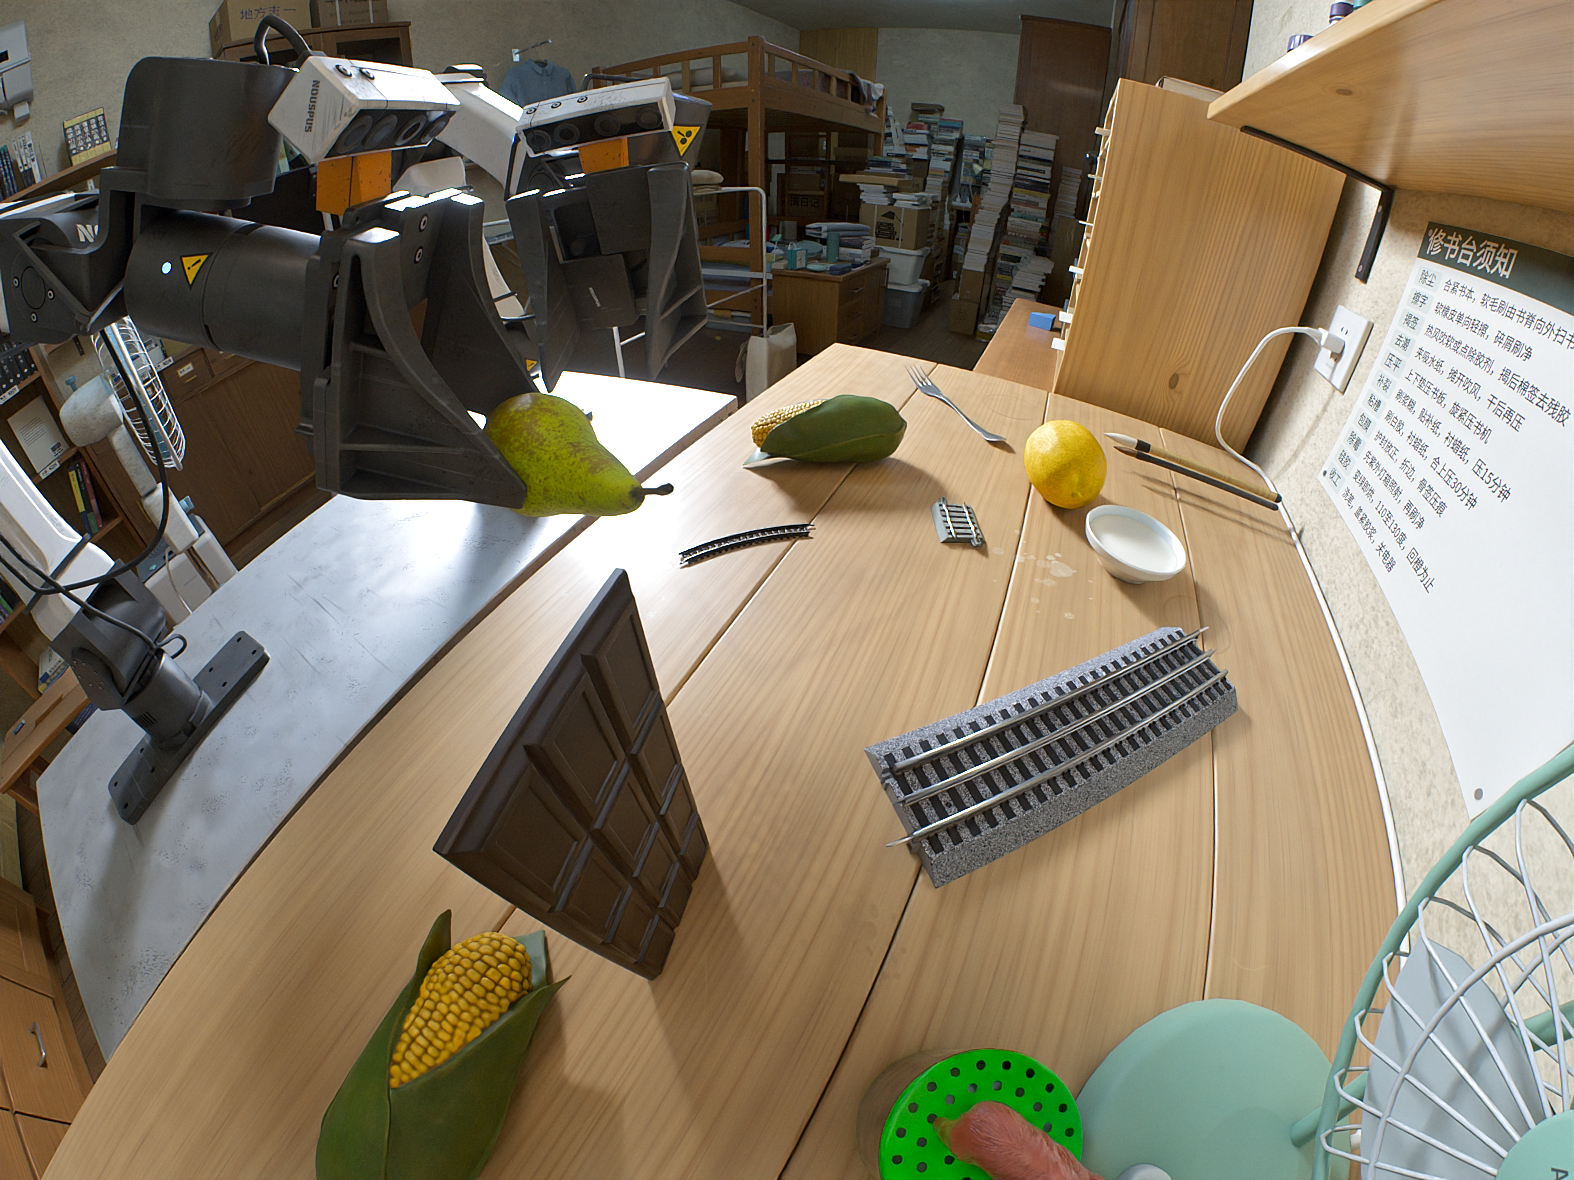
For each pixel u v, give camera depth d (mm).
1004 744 269
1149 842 234
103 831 198
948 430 551
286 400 1609
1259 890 206
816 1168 139
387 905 200
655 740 152
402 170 345
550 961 195
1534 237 103
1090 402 678
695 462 490
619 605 118
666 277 258
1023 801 245
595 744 116
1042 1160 80
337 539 462
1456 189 159
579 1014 179
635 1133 146
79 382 866
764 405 583
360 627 373
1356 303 350
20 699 804
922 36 3550
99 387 429
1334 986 158
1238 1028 142
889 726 291
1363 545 323
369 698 324
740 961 202
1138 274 536
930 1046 175
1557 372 109
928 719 294
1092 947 199
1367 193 300
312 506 1804
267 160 106
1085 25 1984
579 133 225
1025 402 624
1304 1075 117
